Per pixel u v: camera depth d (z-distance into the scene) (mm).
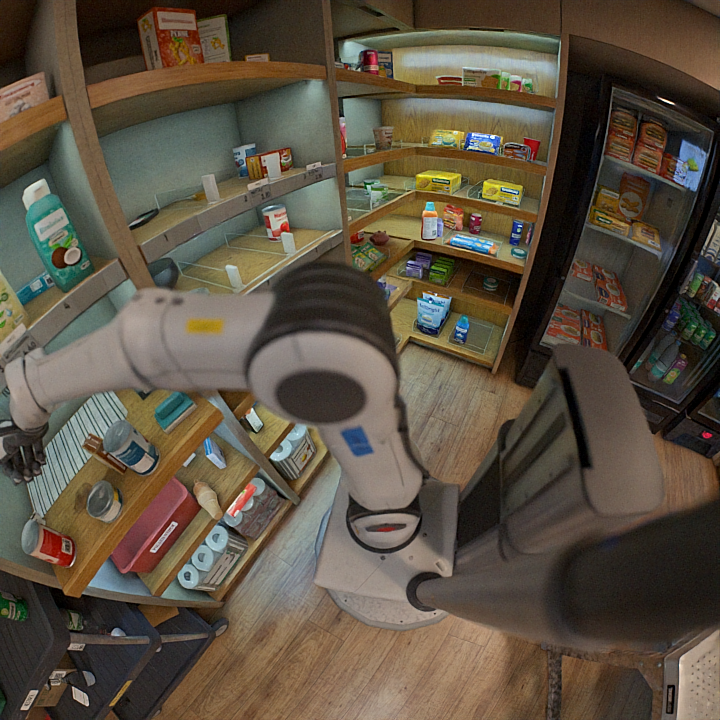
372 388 176
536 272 1845
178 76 264
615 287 1216
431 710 606
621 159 711
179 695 565
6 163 151
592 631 50
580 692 511
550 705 475
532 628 79
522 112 976
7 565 181
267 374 163
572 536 211
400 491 342
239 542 998
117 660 364
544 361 1490
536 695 567
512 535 299
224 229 906
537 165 883
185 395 605
